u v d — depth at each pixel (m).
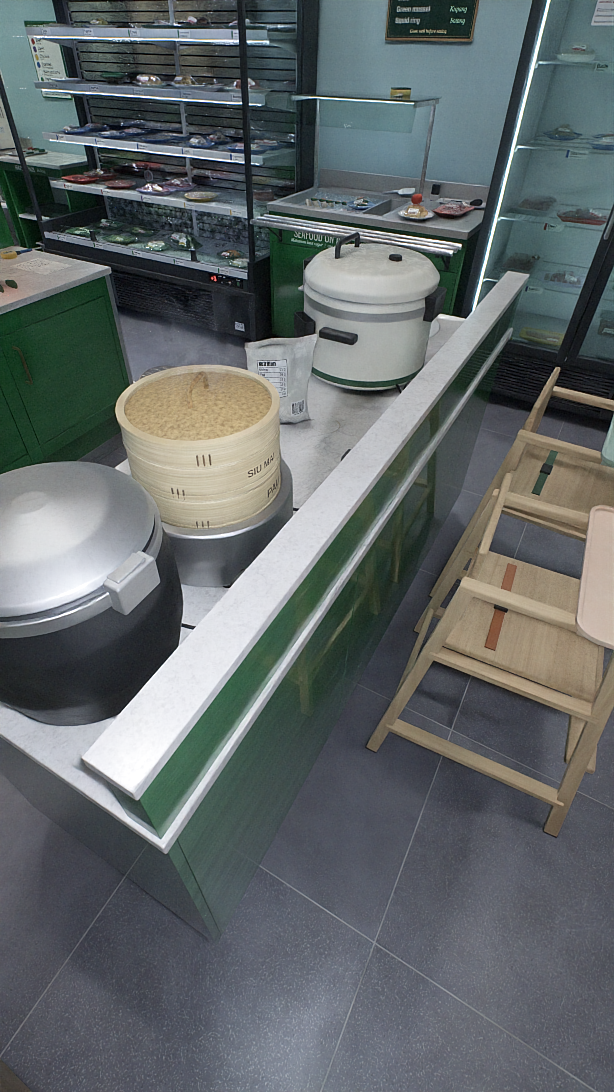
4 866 1.310
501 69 2.669
